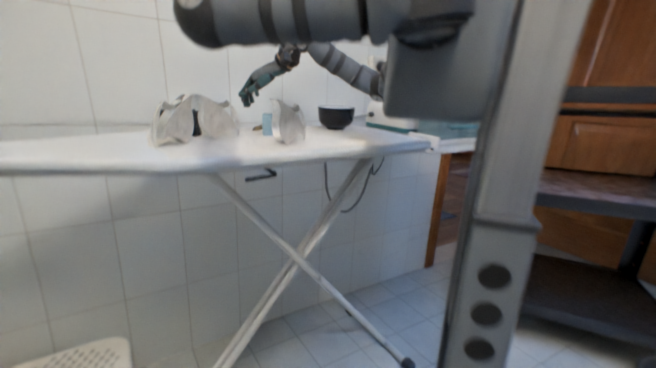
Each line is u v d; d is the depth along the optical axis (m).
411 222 1.943
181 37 1.088
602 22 2.092
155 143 0.771
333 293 1.222
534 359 1.469
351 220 1.696
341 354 1.430
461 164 4.927
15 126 0.958
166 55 1.081
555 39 0.482
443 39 0.463
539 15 0.479
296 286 1.634
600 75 2.125
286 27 0.407
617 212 1.275
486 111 0.497
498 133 0.533
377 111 1.290
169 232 1.245
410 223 1.941
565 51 0.483
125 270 1.207
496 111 0.531
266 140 0.932
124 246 1.181
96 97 1.023
